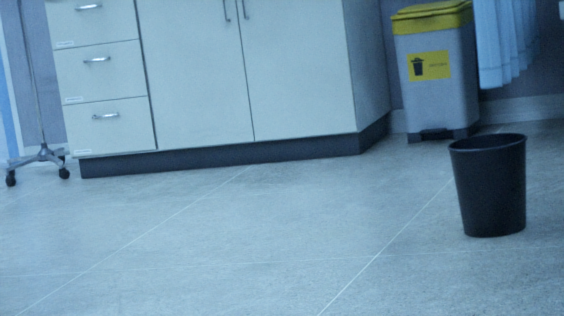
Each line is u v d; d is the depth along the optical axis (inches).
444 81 253.29
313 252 193.04
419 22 251.89
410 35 253.44
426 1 265.31
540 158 228.01
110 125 273.03
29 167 307.05
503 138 189.32
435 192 216.60
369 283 173.47
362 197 221.78
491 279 166.46
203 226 220.51
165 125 268.38
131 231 225.76
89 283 197.05
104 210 246.27
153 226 226.67
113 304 183.95
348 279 176.83
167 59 264.34
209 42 260.05
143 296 185.36
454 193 213.77
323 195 228.10
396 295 166.56
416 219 201.66
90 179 279.35
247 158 266.14
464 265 174.24
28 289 199.56
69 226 237.82
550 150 232.81
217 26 258.54
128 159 276.19
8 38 302.93
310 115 256.30
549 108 261.60
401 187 224.16
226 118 263.00
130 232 225.15
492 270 170.06
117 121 272.18
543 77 260.75
